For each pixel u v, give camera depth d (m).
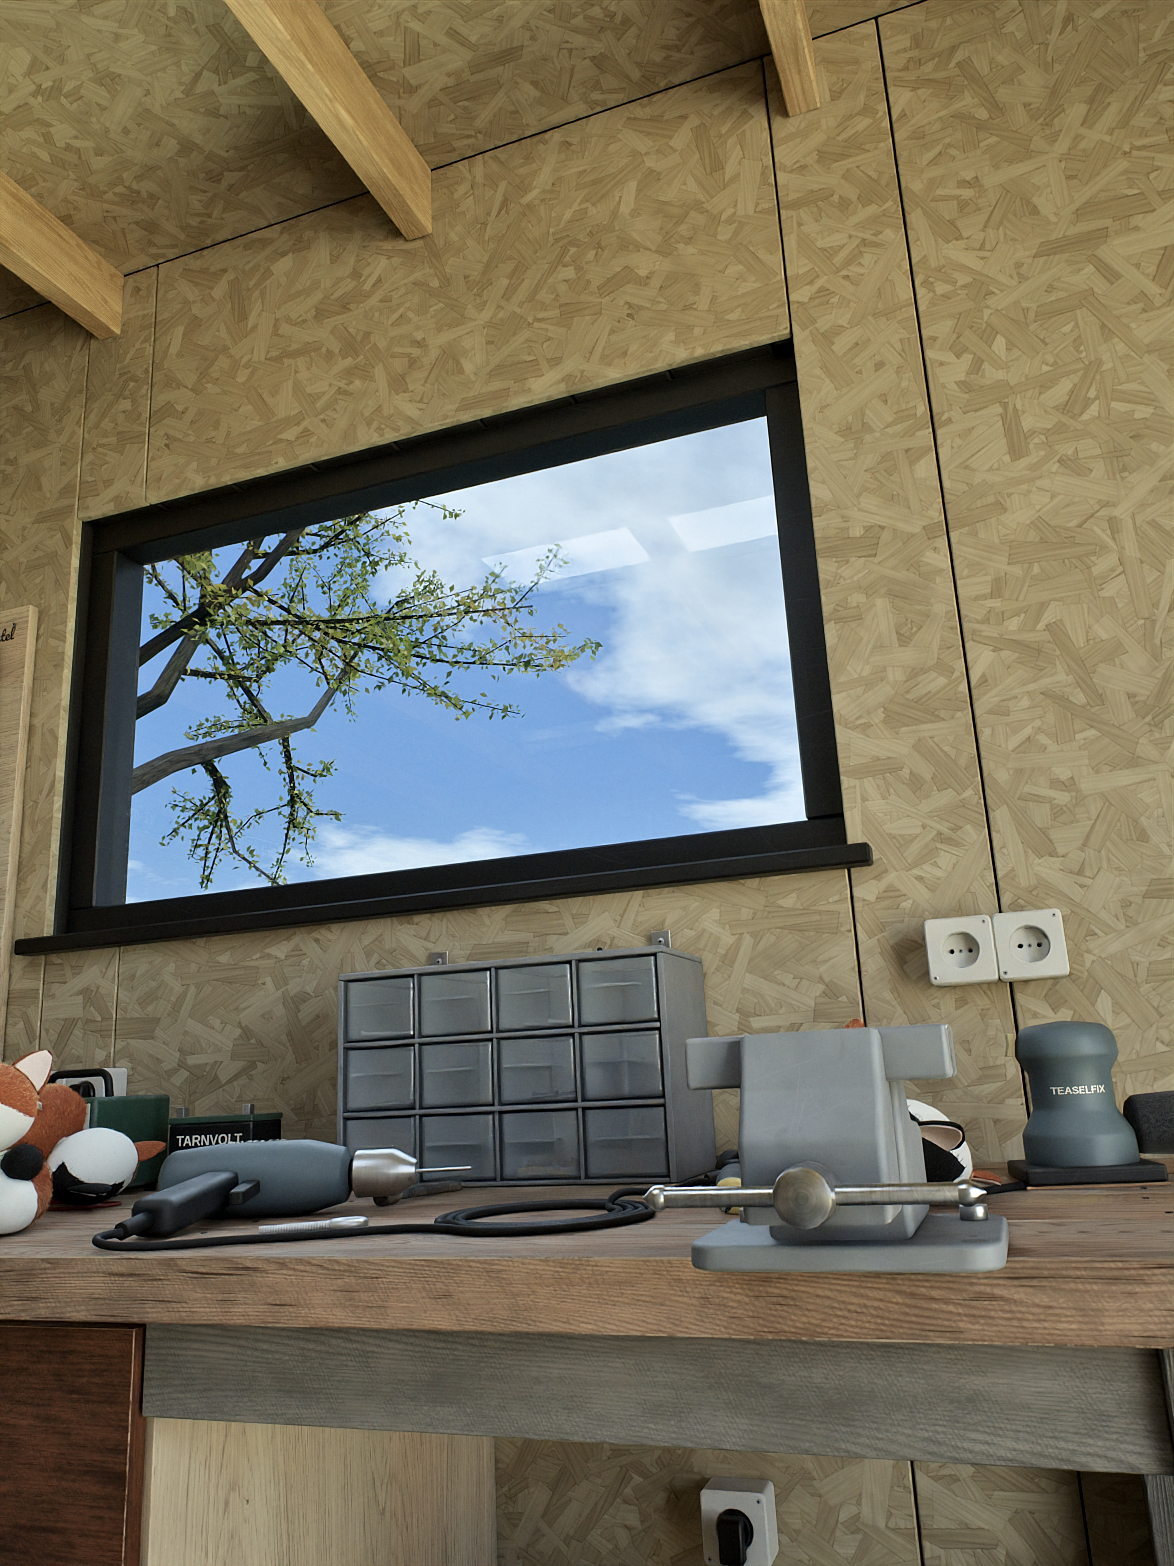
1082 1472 1.115
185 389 1.868
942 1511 1.148
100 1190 1.160
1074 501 1.326
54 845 1.757
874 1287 0.644
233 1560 0.894
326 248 1.828
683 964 1.271
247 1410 0.798
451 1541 1.198
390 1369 0.768
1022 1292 0.619
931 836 1.298
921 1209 0.658
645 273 1.604
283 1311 0.767
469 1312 0.722
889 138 1.517
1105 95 1.424
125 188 1.791
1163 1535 1.001
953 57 1.510
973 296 1.425
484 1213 0.942
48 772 1.787
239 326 1.857
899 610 1.369
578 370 1.607
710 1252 0.627
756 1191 0.557
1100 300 1.368
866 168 1.519
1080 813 1.248
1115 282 1.366
